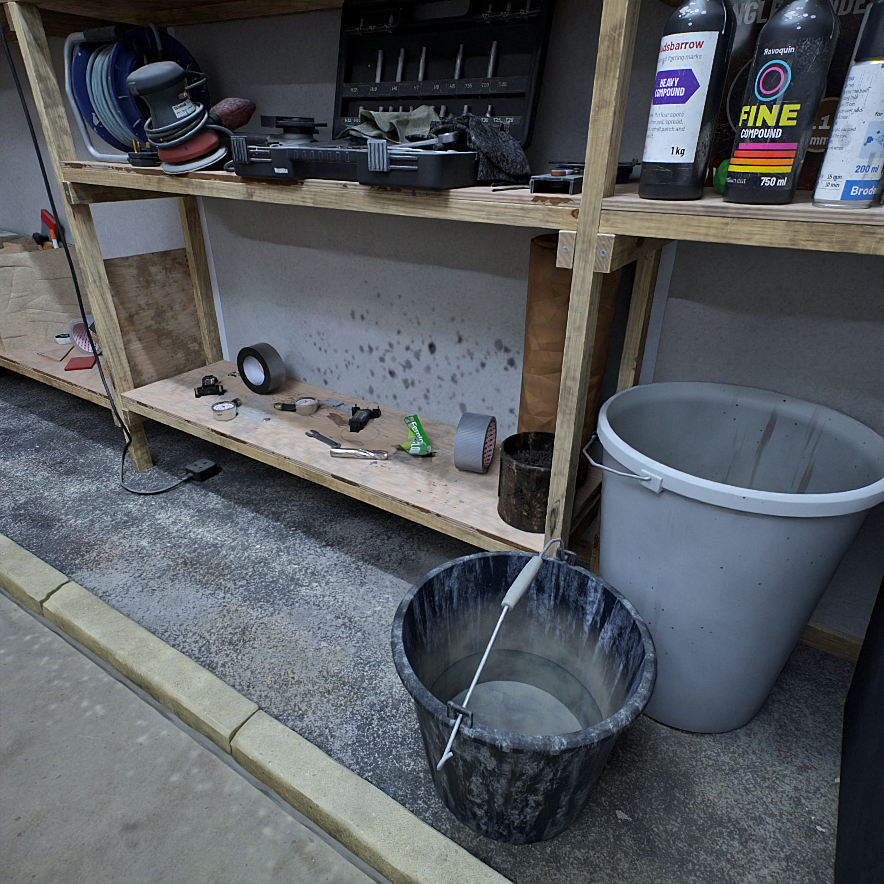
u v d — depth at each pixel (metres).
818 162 0.795
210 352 1.748
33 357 1.849
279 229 1.474
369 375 1.491
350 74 1.143
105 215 1.847
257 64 1.327
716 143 0.845
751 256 0.945
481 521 1.055
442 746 0.735
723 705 0.906
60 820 0.853
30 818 0.856
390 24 1.064
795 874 0.777
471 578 0.923
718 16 0.619
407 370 1.417
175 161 1.095
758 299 0.961
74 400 2.088
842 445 0.895
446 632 0.922
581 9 0.949
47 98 1.267
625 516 0.849
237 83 1.377
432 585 0.878
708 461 1.058
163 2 1.298
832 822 0.835
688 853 0.795
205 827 0.843
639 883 0.763
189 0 1.270
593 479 1.187
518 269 1.166
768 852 0.799
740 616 0.805
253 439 1.330
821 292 0.913
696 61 0.635
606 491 0.899
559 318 0.989
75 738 0.964
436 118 1.008
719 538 0.752
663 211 0.691
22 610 1.216
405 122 0.982
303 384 1.624
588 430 1.100
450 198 0.833
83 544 1.367
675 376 1.077
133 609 1.183
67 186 1.320
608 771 0.892
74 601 1.154
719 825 0.827
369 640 1.113
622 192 0.799
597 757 0.715
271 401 1.519
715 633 0.830
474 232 1.189
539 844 0.801
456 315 1.284
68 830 0.841
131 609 1.183
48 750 0.946
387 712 0.976
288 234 1.464
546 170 1.068
